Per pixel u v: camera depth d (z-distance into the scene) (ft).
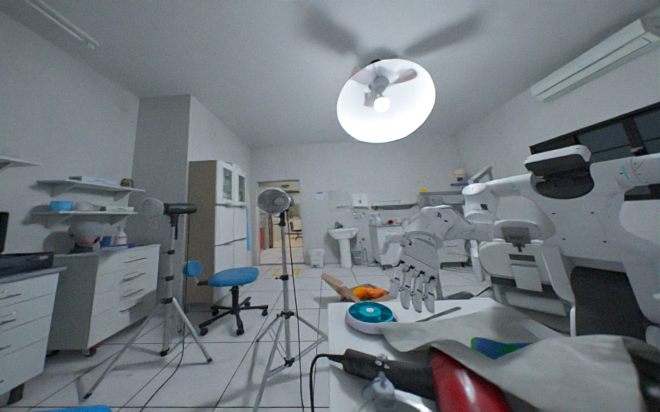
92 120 5.611
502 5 4.469
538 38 5.393
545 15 4.750
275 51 5.426
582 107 6.172
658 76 4.760
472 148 10.788
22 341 3.084
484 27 4.992
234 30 4.770
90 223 4.726
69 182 4.564
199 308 6.049
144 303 5.200
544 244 2.109
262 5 4.239
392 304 1.626
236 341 4.326
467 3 4.391
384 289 6.468
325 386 3.084
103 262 4.344
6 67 4.124
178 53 5.348
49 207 4.350
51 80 4.811
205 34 4.839
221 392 3.062
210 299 5.755
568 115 6.534
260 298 6.595
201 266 5.658
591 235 1.798
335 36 5.054
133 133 6.814
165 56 5.425
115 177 6.098
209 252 6.016
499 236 3.849
